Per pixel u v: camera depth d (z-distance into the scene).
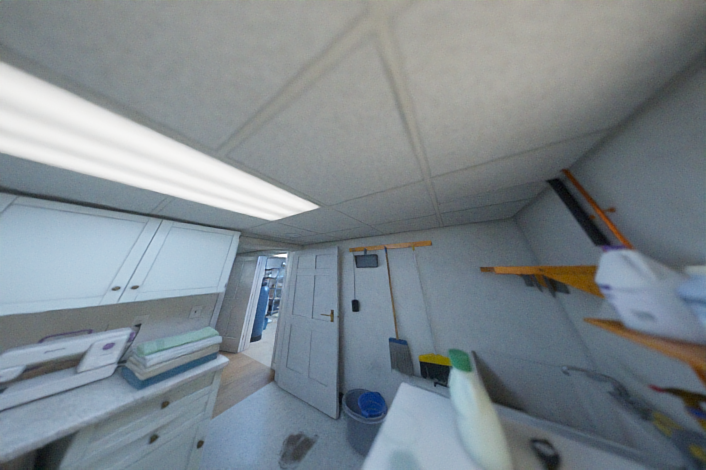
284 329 2.055
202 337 1.055
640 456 0.512
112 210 1.039
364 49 0.298
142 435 0.737
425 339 1.370
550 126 0.469
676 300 0.377
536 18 0.264
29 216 0.787
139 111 0.406
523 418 0.648
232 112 0.412
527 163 0.636
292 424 1.333
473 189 0.843
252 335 2.913
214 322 1.471
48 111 0.398
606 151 0.542
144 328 1.156
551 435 0.487
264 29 0.271
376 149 0.548
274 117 0.427
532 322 1.098
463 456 0.437
